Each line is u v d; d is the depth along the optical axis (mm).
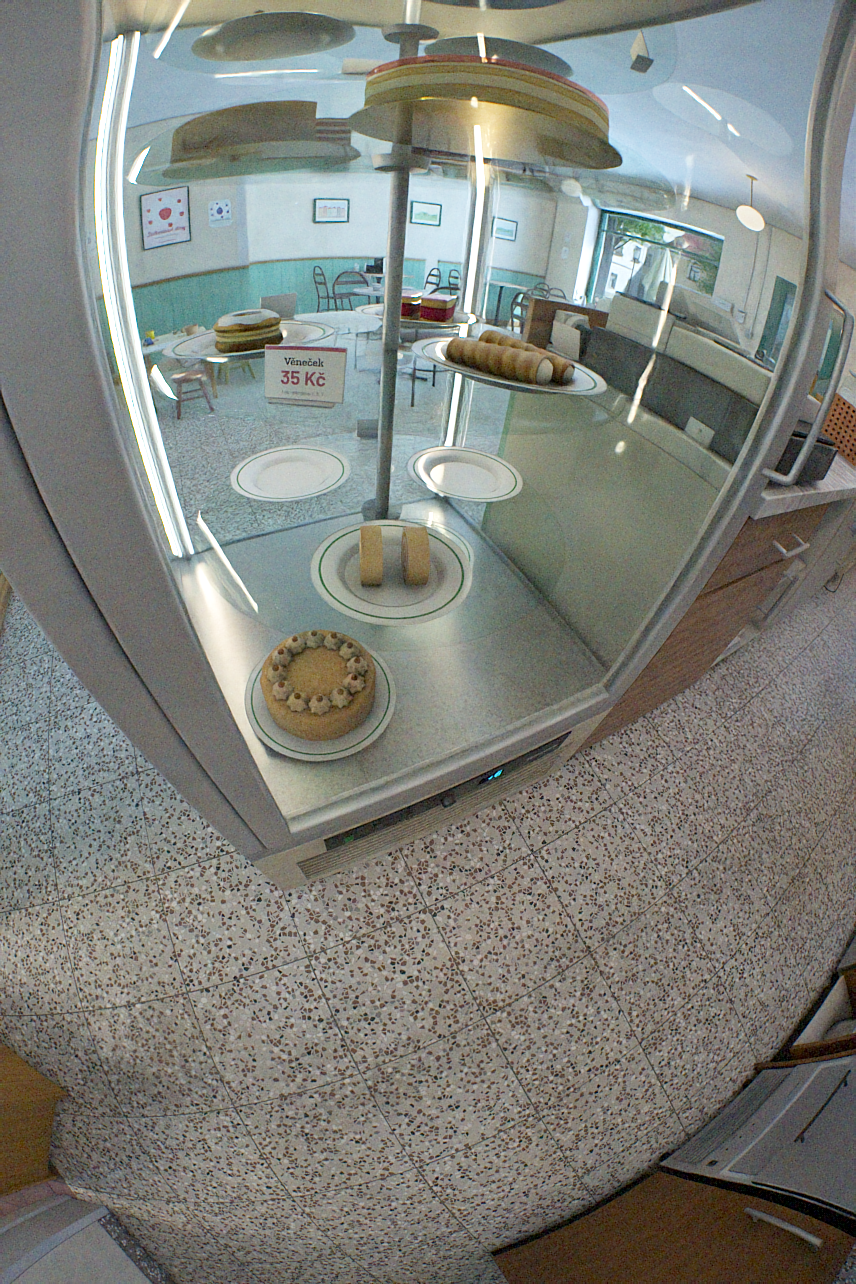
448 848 1015
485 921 903
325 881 953
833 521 957
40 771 1052
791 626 1608
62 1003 671
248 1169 476
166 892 899
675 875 951
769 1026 604
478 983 811
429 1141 562
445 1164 515
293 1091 636
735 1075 531
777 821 1021
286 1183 459
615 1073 636
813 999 602
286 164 310
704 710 1290
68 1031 627
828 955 686
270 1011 753
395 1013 767
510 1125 579
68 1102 483
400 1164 518
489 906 925
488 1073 673
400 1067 687
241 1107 594
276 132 202
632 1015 730
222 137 194
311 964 831
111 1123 482
